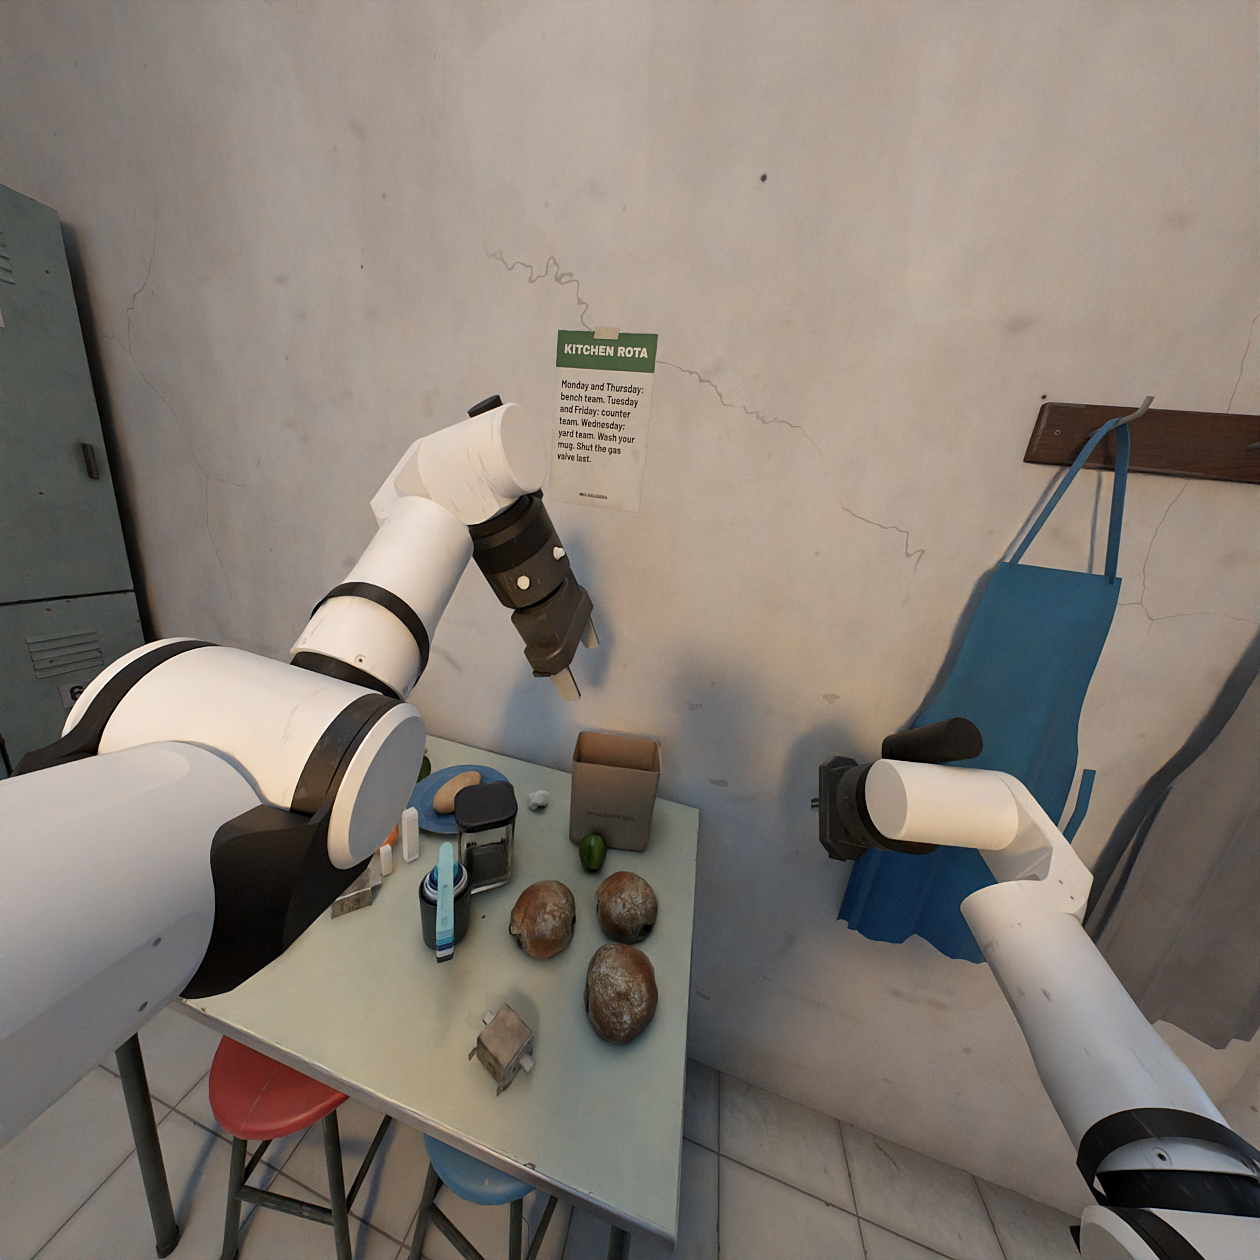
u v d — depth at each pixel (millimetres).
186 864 138
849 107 629
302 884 167
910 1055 972
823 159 650
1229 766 648
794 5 619
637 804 758
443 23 737
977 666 702
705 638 869
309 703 192
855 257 667
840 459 736
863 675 808
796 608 811
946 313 655
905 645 777
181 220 955
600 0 674
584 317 788
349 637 241
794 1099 1088
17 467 972
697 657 883
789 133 653
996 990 884
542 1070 469
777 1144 1008
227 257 947
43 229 955
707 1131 1013
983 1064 931
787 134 654
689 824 884
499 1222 846
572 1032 506
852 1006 981
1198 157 554
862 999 970
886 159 632
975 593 730
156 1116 920
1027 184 600
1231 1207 190
